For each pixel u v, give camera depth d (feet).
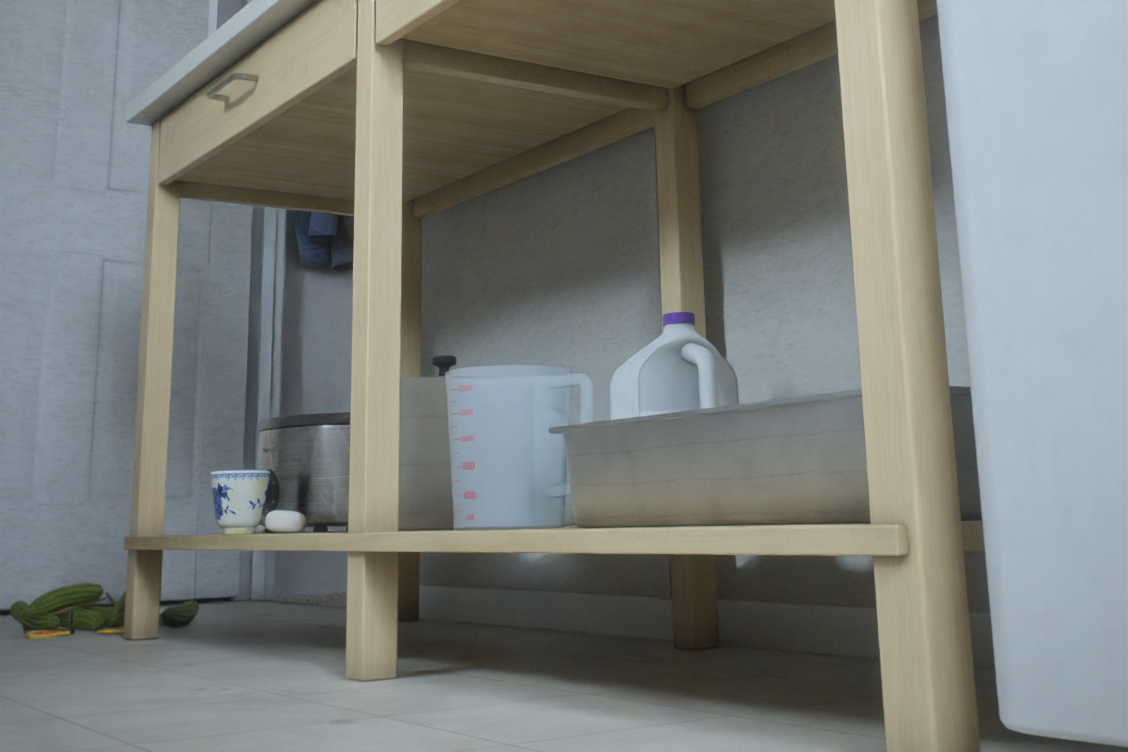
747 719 3.981
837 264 5.994
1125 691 2.556
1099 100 2.754
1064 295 2.767
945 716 3.008
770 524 3.926
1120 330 2.654
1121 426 2.628
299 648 6.684
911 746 3.023
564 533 4.147
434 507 5.894
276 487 7.057
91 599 8.446
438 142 7.369
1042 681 2.703
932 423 3.178
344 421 6.993
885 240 3.264
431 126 7.068
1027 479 2.787
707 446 4.138
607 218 7.467
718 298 6.624
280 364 11.819
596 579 7.159
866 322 3.283
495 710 4.312
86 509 10.505
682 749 3.500
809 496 3.781
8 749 3.794
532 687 4.879
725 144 6.719
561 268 7.780
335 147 7.413
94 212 11.011
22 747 3.823
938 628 3.052
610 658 5.811
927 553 3.081
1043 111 2.863
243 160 7.625
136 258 11.135
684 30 5.769
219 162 7.654
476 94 6.559
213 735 3.950
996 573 2.826
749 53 6.079
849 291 5.916
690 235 6.534
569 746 3.593
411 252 8.863
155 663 6.127
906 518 3.111
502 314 8.247
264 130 7.060
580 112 6.894
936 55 5.670
